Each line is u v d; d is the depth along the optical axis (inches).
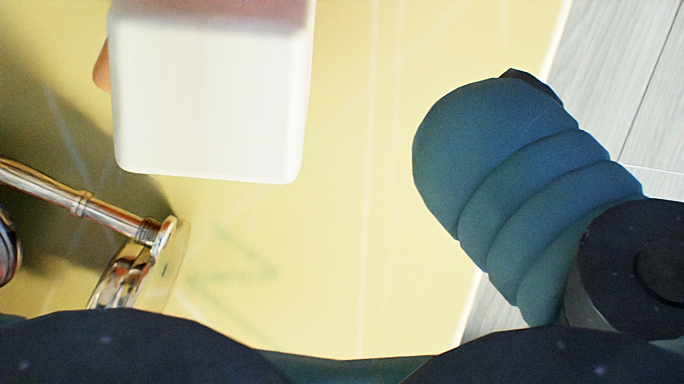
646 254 3.41
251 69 8.17
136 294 11.25
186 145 8.63
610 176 3.69
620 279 3.37
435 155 3.87
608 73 36.50
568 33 35.61
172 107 8.41
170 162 8.74
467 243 3.84
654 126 37.76
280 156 8.67
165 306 13.78
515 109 3.82
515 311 43.52
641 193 3.74
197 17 8.00
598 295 3.33
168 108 8.42
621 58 36.13
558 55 36.14
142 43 8.06
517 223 3.63
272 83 8.24
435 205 3.93
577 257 3.42
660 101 37.12
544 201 3.60
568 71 36.51
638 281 3.37
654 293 3.33
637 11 35.03
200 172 8.80
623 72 36.46
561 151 3.71
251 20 8.01
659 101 37.12
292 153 8.68
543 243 3.58
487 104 3.84
